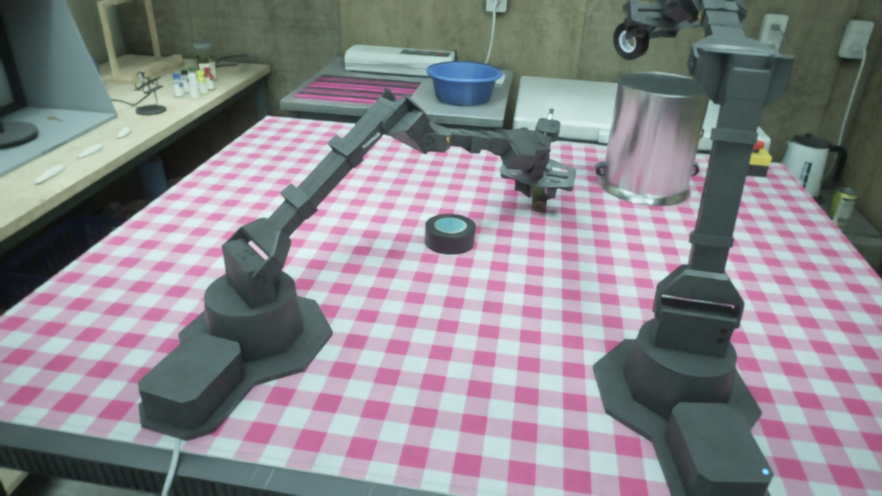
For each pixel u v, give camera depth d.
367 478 0.689
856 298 1.052
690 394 0.749
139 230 1.156
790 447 0.753
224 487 0.688
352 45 2.361
